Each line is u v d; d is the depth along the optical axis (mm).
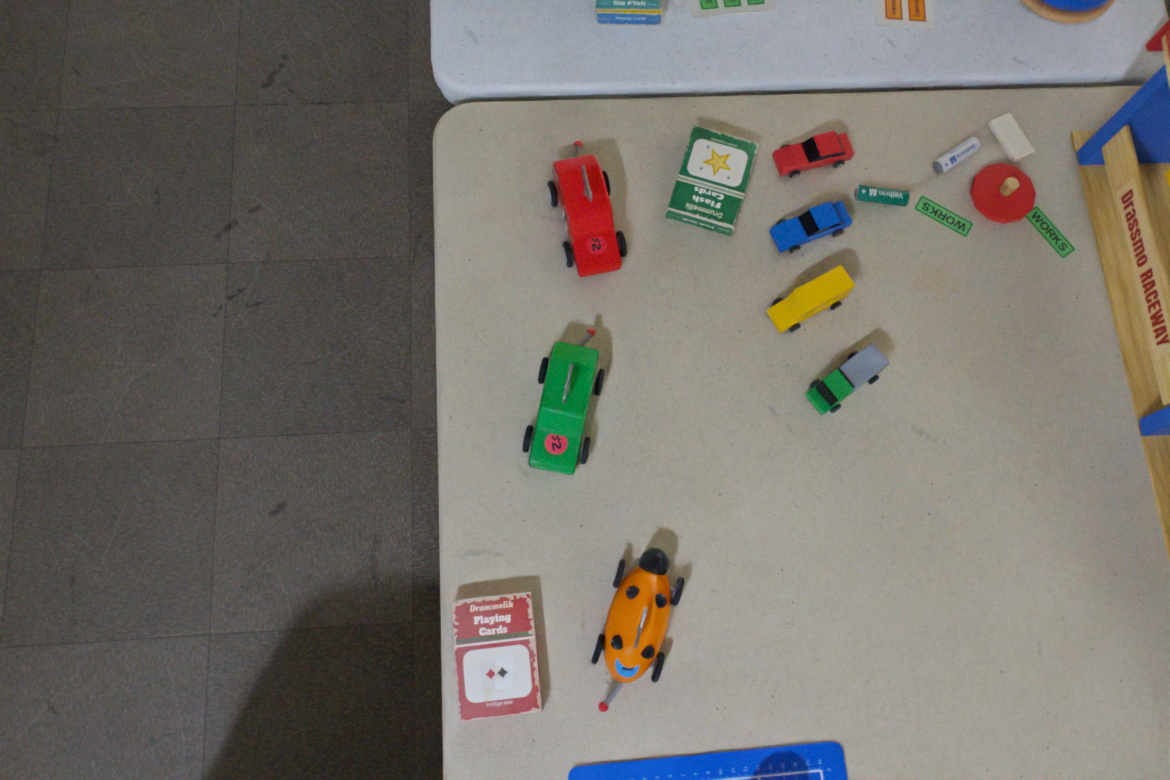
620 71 966
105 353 1615
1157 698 816
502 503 835
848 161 950
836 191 940
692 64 973
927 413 879
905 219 935
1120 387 897
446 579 814
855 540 842
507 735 780
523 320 884
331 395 1615
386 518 1560
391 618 1516
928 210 939
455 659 777
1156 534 858
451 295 888
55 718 1448
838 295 880
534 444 827
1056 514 858
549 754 778
